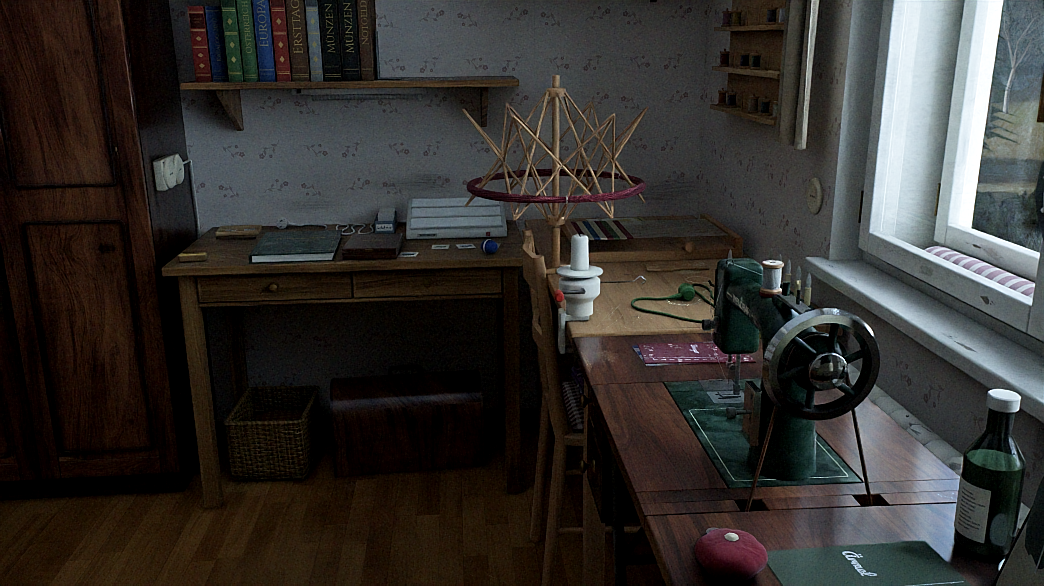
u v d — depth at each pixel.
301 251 2.518
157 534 2.578
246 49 2.636
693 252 2.482
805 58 1.926
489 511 2.673
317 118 2.936
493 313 3.166
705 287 2.201
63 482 2.784
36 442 2.688
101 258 2.556
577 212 3.088
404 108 2.948
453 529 2.579
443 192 3.034
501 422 3.184
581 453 3.036
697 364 1.643
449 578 2.348
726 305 1.412
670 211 3.112
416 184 3.020
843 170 1.986
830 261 2.031
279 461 2.851
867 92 1.942
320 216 3.025
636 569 2.378
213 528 2.604
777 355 1.088
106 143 2.471
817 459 1.273
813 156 2.108
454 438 2.914
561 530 2.178
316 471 2.933
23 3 2.360
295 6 2.613
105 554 2.484
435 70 2.922
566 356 3.232
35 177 2.482
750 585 0.987
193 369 2.588
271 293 2.551
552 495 2.147
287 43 2.641
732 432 1.360
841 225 2.020
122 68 2.417
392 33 2.881
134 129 2.462
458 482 2.849
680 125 3.032
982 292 1.535
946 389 1.570
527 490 2.794
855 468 1.248
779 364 1.190
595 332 1.890
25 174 2.478
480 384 2.931
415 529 2.581
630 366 1.636
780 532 1.090
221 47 2.663
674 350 1.705
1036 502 0.710
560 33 2.920
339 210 3.025
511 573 2.366
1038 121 1.316
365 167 2.991
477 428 2.916
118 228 2.536
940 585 0.983
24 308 2.575
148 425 2.704
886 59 1.844
